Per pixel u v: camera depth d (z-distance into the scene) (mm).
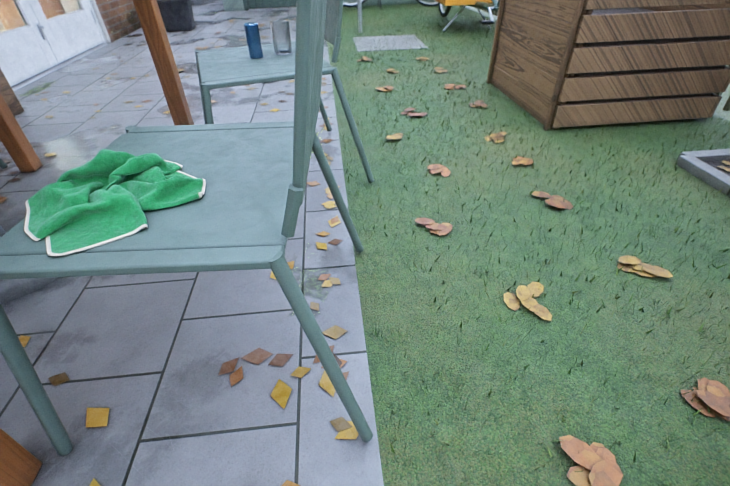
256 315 977
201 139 807
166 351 897
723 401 753
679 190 1398
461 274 1078
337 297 1020
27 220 578
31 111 2252
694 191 1390
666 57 1679
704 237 1174
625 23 1577
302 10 365
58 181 618
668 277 1030
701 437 717
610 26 1578
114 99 2392
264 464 698
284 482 670
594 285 1032
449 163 1609
